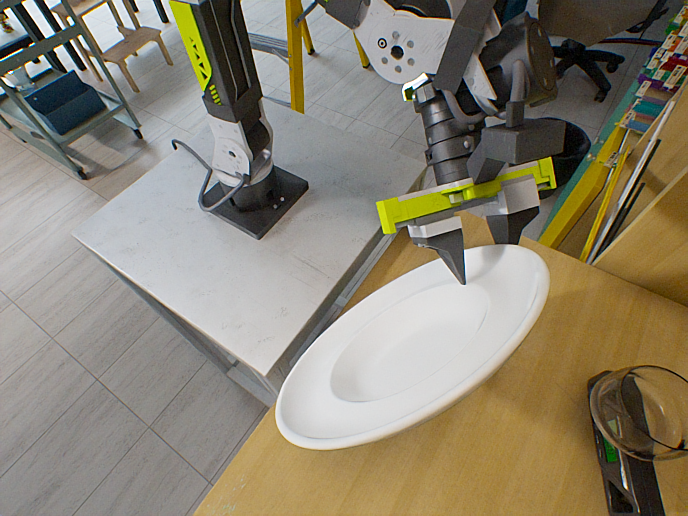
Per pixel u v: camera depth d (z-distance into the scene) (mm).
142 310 1609
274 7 3075
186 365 1468
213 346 1151
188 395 1405
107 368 1476
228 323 543
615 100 2231
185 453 1298
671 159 749
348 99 2354
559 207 1407
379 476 459
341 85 2439
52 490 1255
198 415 1365
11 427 1371
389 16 299
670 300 566
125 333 1554
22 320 1609
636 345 532
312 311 547
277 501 449
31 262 1774
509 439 474
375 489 451
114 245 630
